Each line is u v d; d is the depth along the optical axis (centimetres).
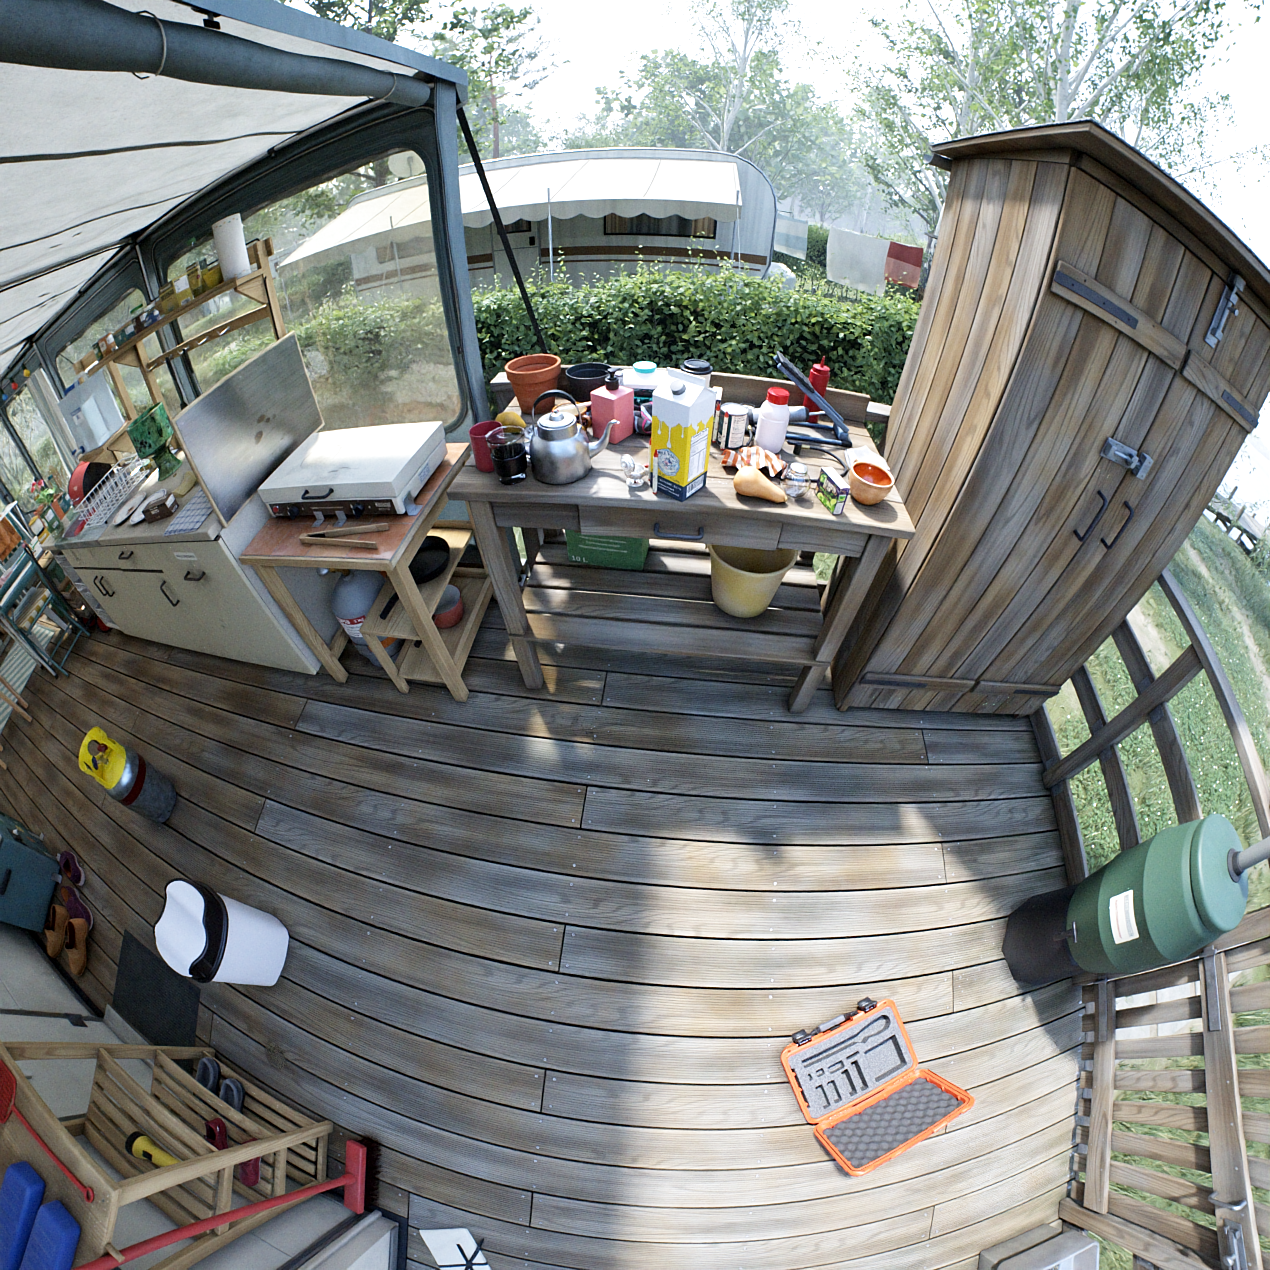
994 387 74.5
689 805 144.8
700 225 424.4
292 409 119.9
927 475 106.6
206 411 83.7
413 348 306.5
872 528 99.2
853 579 114.3
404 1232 45.1
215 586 118.1
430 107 62.7
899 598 121.9
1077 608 111.0
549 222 304.7
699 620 150.1
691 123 1099.2
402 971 105.3
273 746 145.6
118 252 59.6
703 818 142.2
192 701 152.5
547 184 326.3
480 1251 46.0
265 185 67.8
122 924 81.9
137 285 75.8
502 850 132.6
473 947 113.1
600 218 425.1
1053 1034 84.6
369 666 171.6
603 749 155.8
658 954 115.9
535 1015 102.5
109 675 153.2
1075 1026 83.8
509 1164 70.5
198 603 127.1
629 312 291.6
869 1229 51.3
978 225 65.2
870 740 160.1
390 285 478.5
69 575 127.1
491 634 184.1
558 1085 89.5
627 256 463.3
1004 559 102.4
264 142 50.5
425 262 458.6
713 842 139.5
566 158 361.9
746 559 158.1
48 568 142.8
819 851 135.4
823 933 119.2
